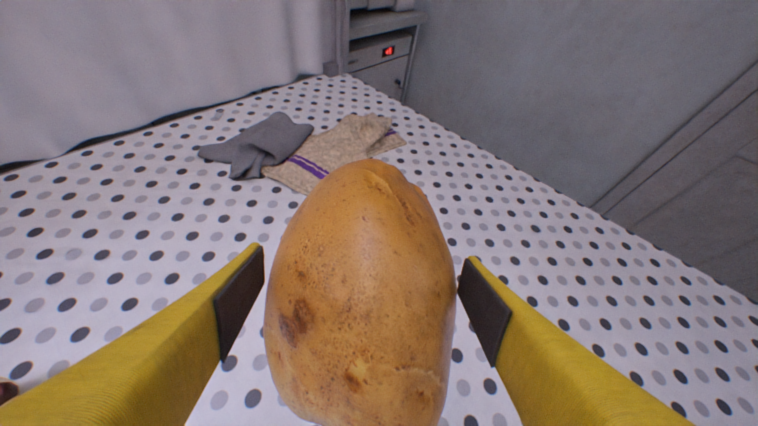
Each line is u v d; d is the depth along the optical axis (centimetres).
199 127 63.4
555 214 59.4
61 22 44.5
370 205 9.1
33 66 45.7
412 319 8.1
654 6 85.9
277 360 9.0
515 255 50.8
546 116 122.6
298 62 83.3
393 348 7.7
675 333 44.5
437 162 66.1
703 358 42.4
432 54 144.5
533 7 106.2
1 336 33.0
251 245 9.1
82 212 45.3
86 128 55.2
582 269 50.6
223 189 52.2
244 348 35.4
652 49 90.8
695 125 92.0
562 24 103.0
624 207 120.2
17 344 32.7
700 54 84.6
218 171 55.1
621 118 105.3
